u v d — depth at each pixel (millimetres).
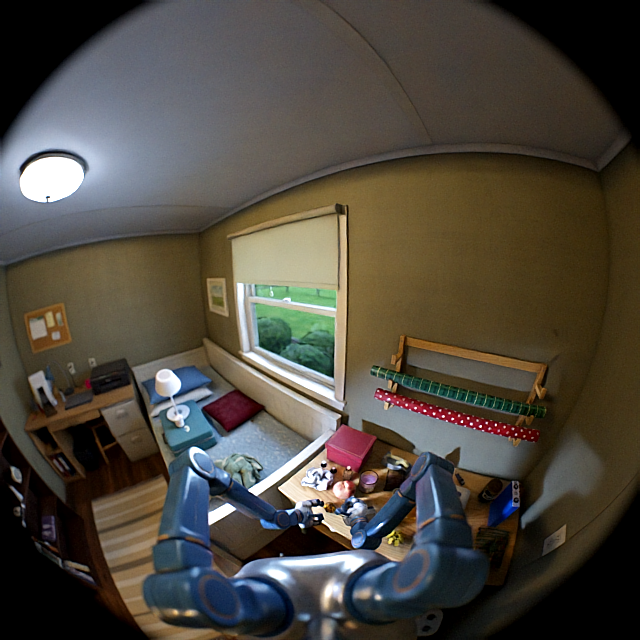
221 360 2059
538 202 364
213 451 1112
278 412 1502
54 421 579
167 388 1092
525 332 501
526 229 428
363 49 167
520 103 148
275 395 1452
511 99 155
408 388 860
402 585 96
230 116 399
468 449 687
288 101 371
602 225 183
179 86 203
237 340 1840
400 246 761
